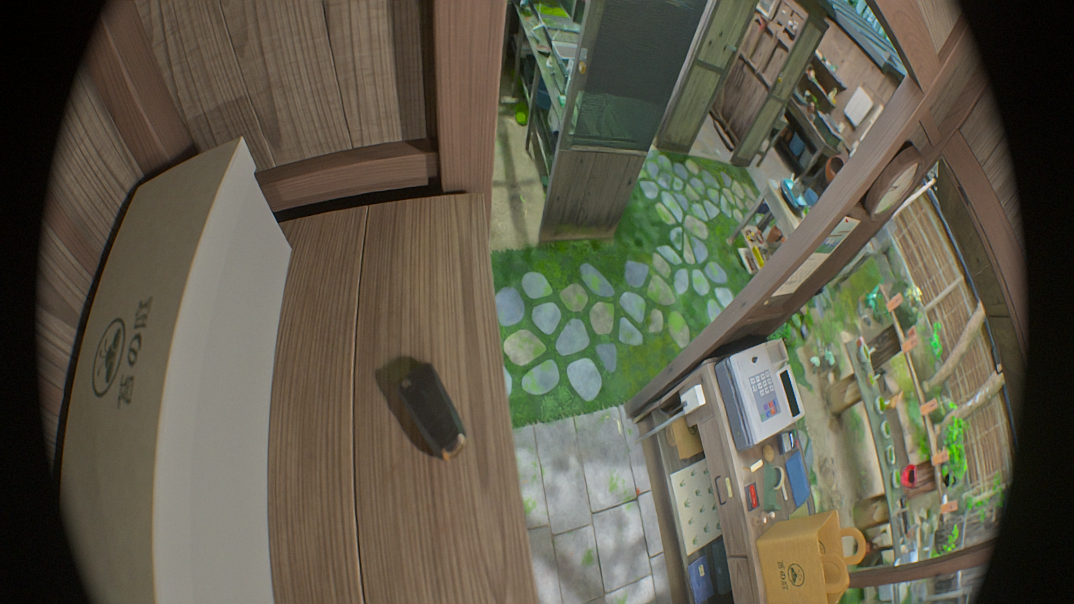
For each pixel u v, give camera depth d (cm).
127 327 11.0
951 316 184.1
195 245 14.7
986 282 36.5
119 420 8.8
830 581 71.1
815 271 101.6
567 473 182.2
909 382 235.9
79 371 8.0
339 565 20.5
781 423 104.4
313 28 22.9
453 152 35.2
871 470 212.0
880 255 295.6
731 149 378.3
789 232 213.7
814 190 391.3
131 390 9.8
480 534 23.8
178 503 10.3
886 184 50.2
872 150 46.1
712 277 265.2
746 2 194.2
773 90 269.6
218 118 24.3
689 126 309.9
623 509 177.5
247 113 26.0
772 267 87.2
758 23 280.5
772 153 416.7
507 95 326.6
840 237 82.5
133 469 8.3
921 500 187.7
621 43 133.6
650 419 184.2
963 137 30.2
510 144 290.0
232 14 17.2
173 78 17.3
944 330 195.8
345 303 29.7
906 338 209.9
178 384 12.2
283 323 27.6
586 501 176.9
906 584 115.1
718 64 248.8
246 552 16.1
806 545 73.7
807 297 108.3
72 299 9.0
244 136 27.9
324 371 26.7
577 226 238.7
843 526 184.0
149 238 14.0
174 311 12.7
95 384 8.5
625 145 186.5
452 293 32.2
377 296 30.7
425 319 30.6
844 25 164.1
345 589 19.8
